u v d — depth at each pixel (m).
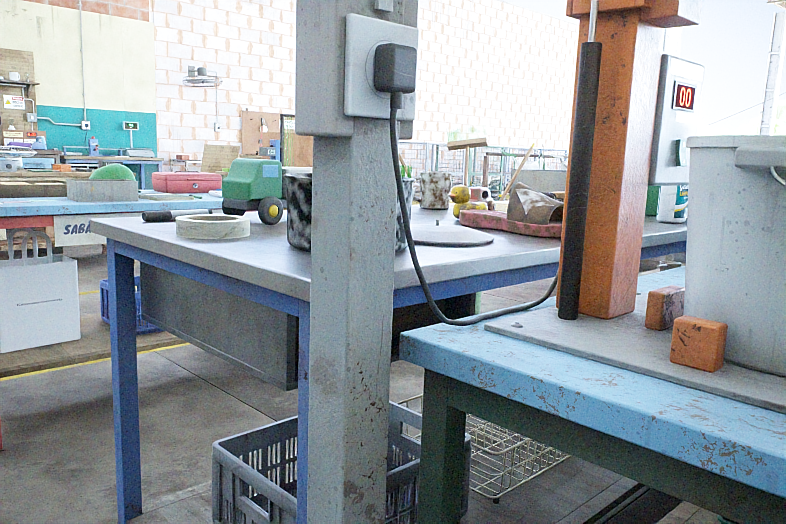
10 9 6.937
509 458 1.528
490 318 0.754
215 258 0.829
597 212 0.727
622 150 0.700
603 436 0.543
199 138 8.664
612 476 1.461
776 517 0.451
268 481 1.050
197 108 8.580
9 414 2.320
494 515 1.284
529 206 1.140
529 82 13.637
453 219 1.374
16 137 6.857
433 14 11.363
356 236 0.591
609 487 1.411
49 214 2.026
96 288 4.337
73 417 2.316
